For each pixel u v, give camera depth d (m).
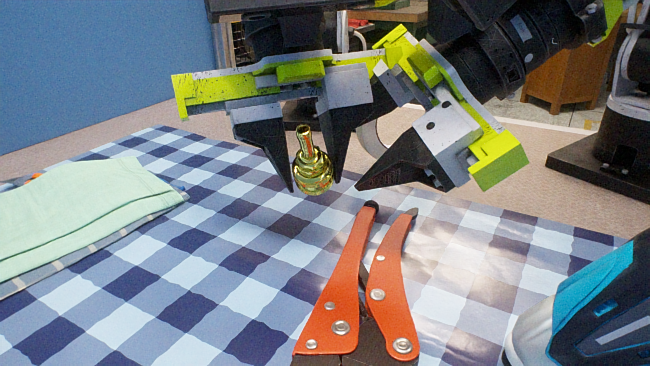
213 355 0.275
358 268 0.327
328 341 0.265
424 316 0.301
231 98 0.320
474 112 0.275
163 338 0.288
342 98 0.330
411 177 0.302
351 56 0.343
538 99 3.733
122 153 0.568
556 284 0.328
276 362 0.269
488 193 0.456
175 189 0.460
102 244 0.381
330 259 0.360
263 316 0.304
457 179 0.281
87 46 0.636
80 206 0.407
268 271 0.343
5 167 0.538
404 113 0.694
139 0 0.691
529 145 0.568
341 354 0.258
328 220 0.414
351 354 0.259
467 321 0.296
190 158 0.550
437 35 0.282
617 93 0.460
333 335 0.270
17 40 0.556
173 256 0.367
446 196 0.451
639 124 0.437
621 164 0.478
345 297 0.299
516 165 0.253
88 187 0.426
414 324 0.277
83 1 0.616
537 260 0.354
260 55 0.322
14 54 0.557
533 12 0.273
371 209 0.402
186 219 0.420
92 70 0.651
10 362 0.273
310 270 0.347
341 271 0.324
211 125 0.661
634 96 0.460
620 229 0.393
